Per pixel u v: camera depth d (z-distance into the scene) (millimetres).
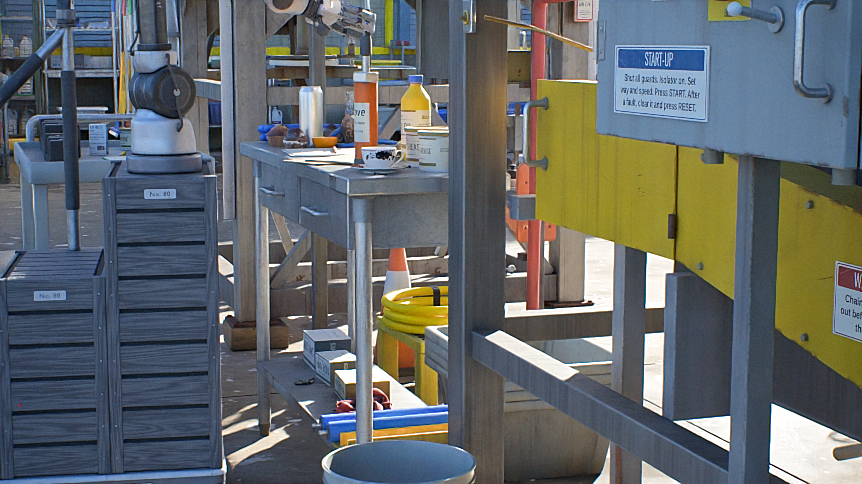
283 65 7227
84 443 3351
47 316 3285
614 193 2568
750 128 1531
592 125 2644
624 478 2846
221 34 5343
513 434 3788
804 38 1374
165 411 3364
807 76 1425
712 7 1592
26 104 14647
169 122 3363
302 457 4063
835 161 1387
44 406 3313
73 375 3315
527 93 5754
